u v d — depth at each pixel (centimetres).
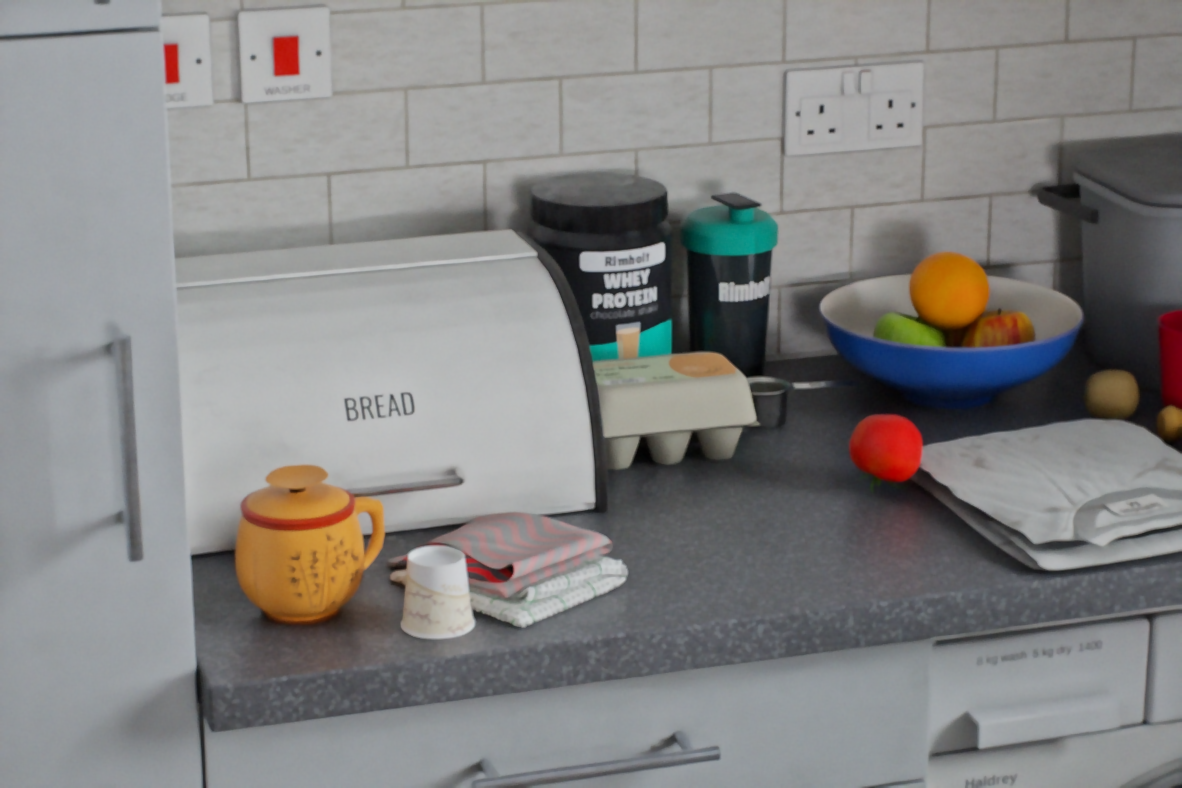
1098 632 239.4
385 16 259.6
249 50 255.9
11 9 192.6
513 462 238.4
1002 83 280.3
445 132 264.7
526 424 238.8
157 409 204.3
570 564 224.4
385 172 264.1
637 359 256.2
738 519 239.8
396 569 229.5
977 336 264.5
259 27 255.5
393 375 237.1
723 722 226.4
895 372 260.4
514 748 221.4
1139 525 230.9
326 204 263.4
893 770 232.6
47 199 197.3
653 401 249.0
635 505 243.1
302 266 247.6
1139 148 280.3
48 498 203.9
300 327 238.3
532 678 215.5
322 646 214.8
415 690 212.9
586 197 259.4
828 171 277.6
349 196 263.8
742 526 238.3
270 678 209.3
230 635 216.8
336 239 264.7
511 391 239.0
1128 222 268.5
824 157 277.0
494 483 238.1
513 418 238.6
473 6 261.8
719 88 271.5
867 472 244.5
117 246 199.8
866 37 274.4
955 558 231.1
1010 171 283.5
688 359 256.1
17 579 205.1
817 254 280.0
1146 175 269.8
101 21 194.6
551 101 266.9
